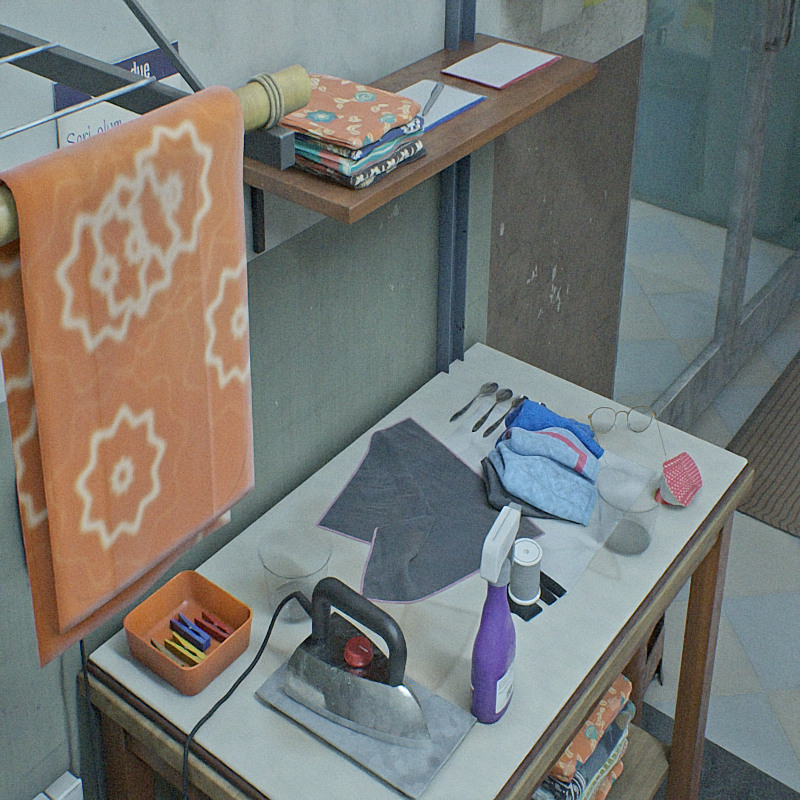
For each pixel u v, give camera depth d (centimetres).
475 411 224.6
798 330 440.1
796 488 361.1
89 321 94.7
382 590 184.0
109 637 177.0
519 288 258.4
